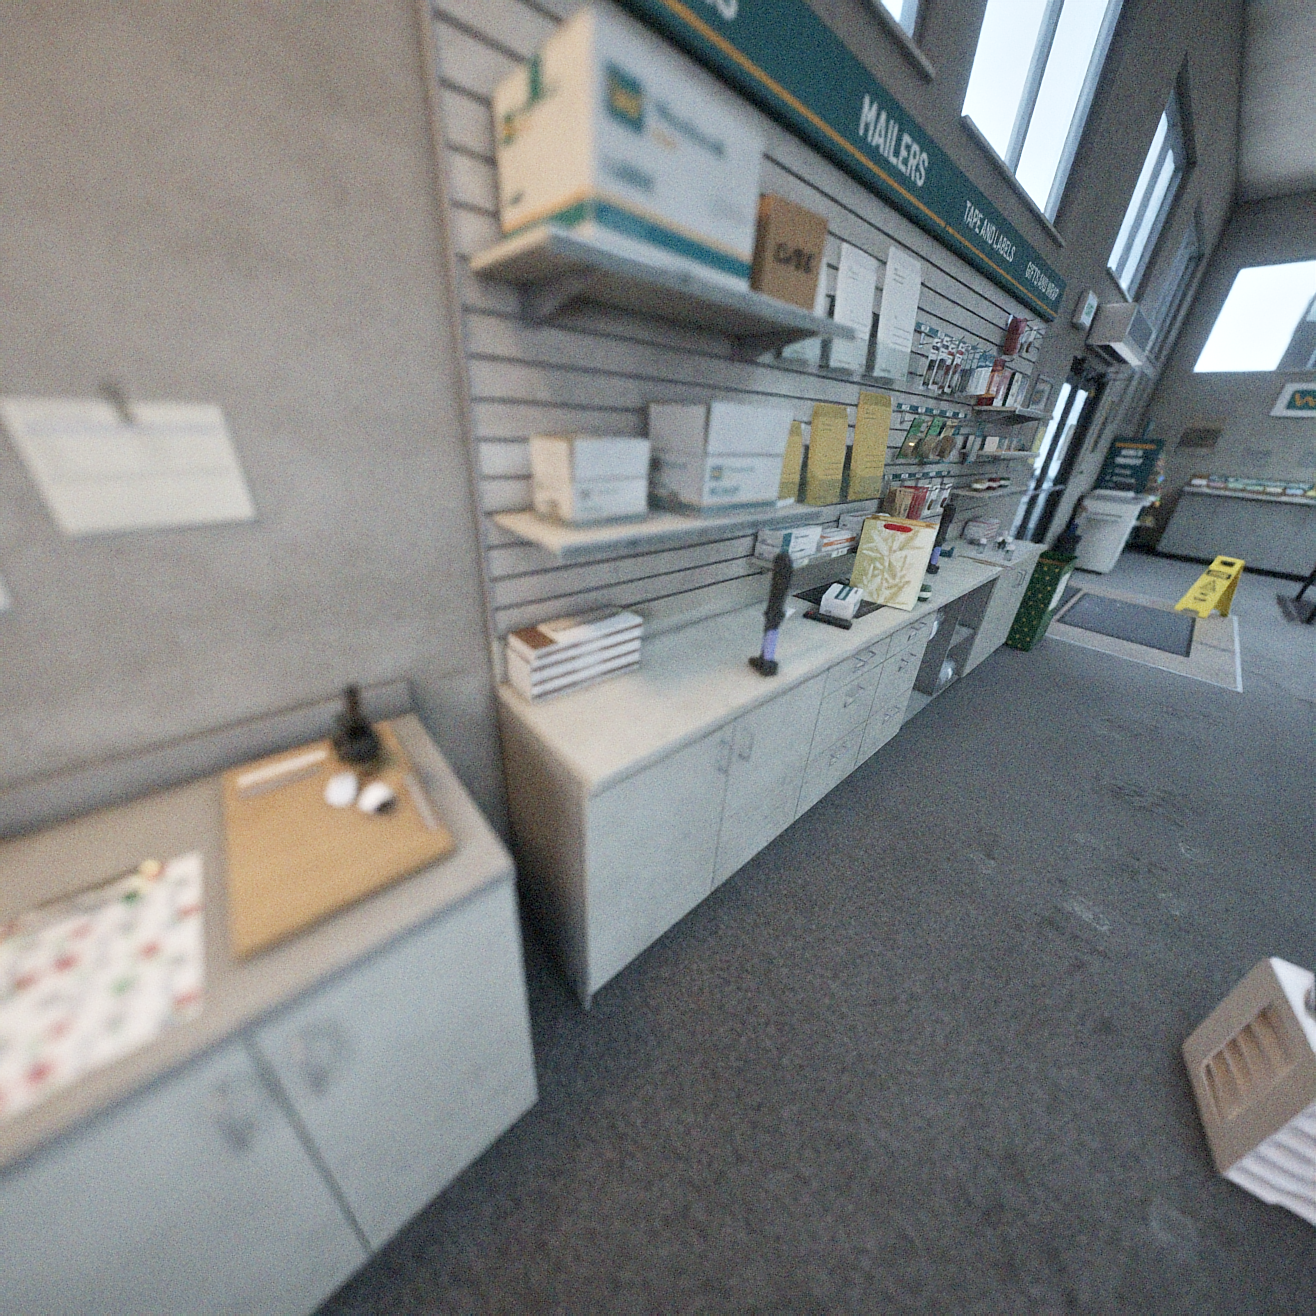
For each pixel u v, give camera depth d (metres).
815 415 1.708
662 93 0.716
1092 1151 1.115
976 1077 1.231
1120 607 4.883
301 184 0.709
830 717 1.724
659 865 1.263
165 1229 0.570
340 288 0.777
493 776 1.340
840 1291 0.913
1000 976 1.466
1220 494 6.623
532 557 1.161
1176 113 3.545
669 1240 0.957
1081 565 6.175
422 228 0.820
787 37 1.099
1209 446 6.970
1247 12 3.576
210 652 0.828
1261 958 1.567
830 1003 1.369
